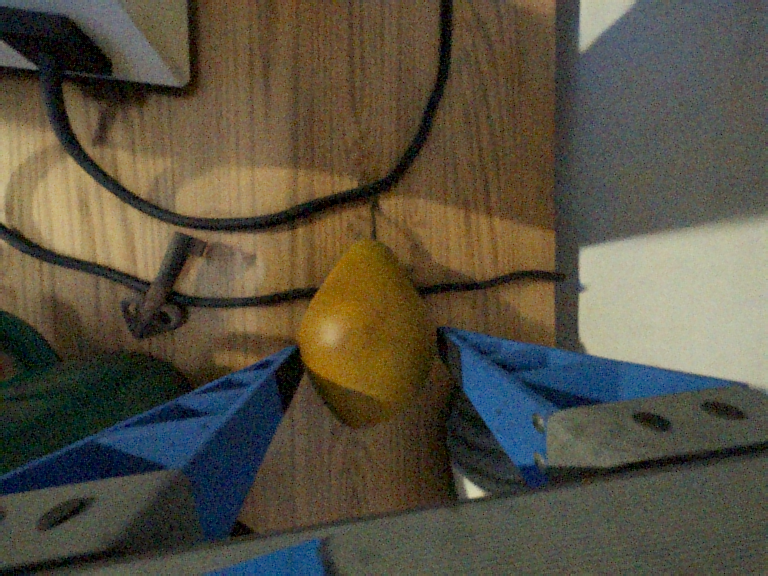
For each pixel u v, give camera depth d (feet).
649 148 0.506
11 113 0.402
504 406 0.209
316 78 0.481
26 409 0.248
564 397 0.209
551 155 0.572
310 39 0.478
